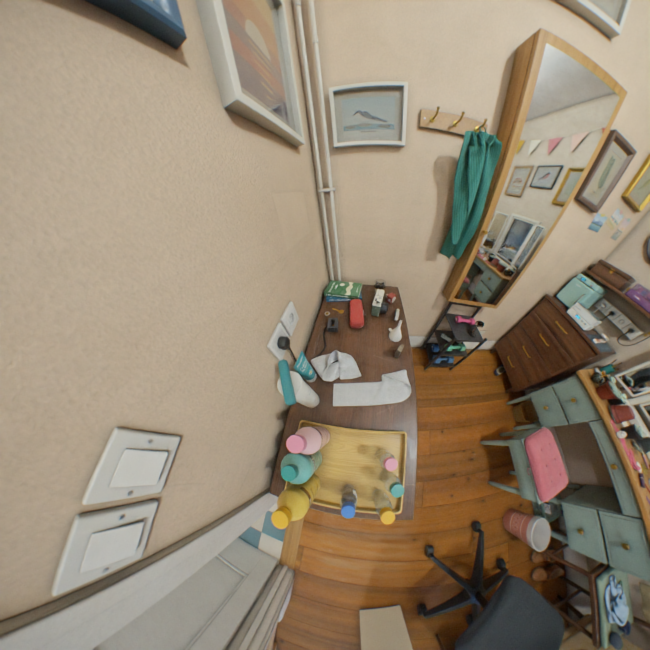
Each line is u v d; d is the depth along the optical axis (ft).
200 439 0.416
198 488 0.301
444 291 2.626
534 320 1.982
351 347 1.817
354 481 0.840
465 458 2.017
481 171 0.731
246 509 0.484
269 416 1.077
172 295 0.352
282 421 1.303
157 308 0.296
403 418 1.191
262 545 1.047
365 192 1.612
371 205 1.761
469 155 0.685
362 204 1.773
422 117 0.603
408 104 0.535
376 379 1.511
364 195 1.652
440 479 1.872
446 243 1.796
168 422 0.293
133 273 0.195
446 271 2.326
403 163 1.155
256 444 0.841
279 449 1.174
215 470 0.434
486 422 2.418
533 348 1.971
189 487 0.264
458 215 1.267
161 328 0.316
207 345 0.545
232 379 0.709
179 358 0.392
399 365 1.585
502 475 1.368
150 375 0.263
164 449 0.231
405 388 1.385
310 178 1.363
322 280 2.557
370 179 1.440
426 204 1.528
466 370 3.604
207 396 0.516
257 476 0.755
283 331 1.301
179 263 0.356
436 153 0.917
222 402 0.609
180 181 0.234
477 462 1.842
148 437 0.193
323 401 1.402
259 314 0.973
